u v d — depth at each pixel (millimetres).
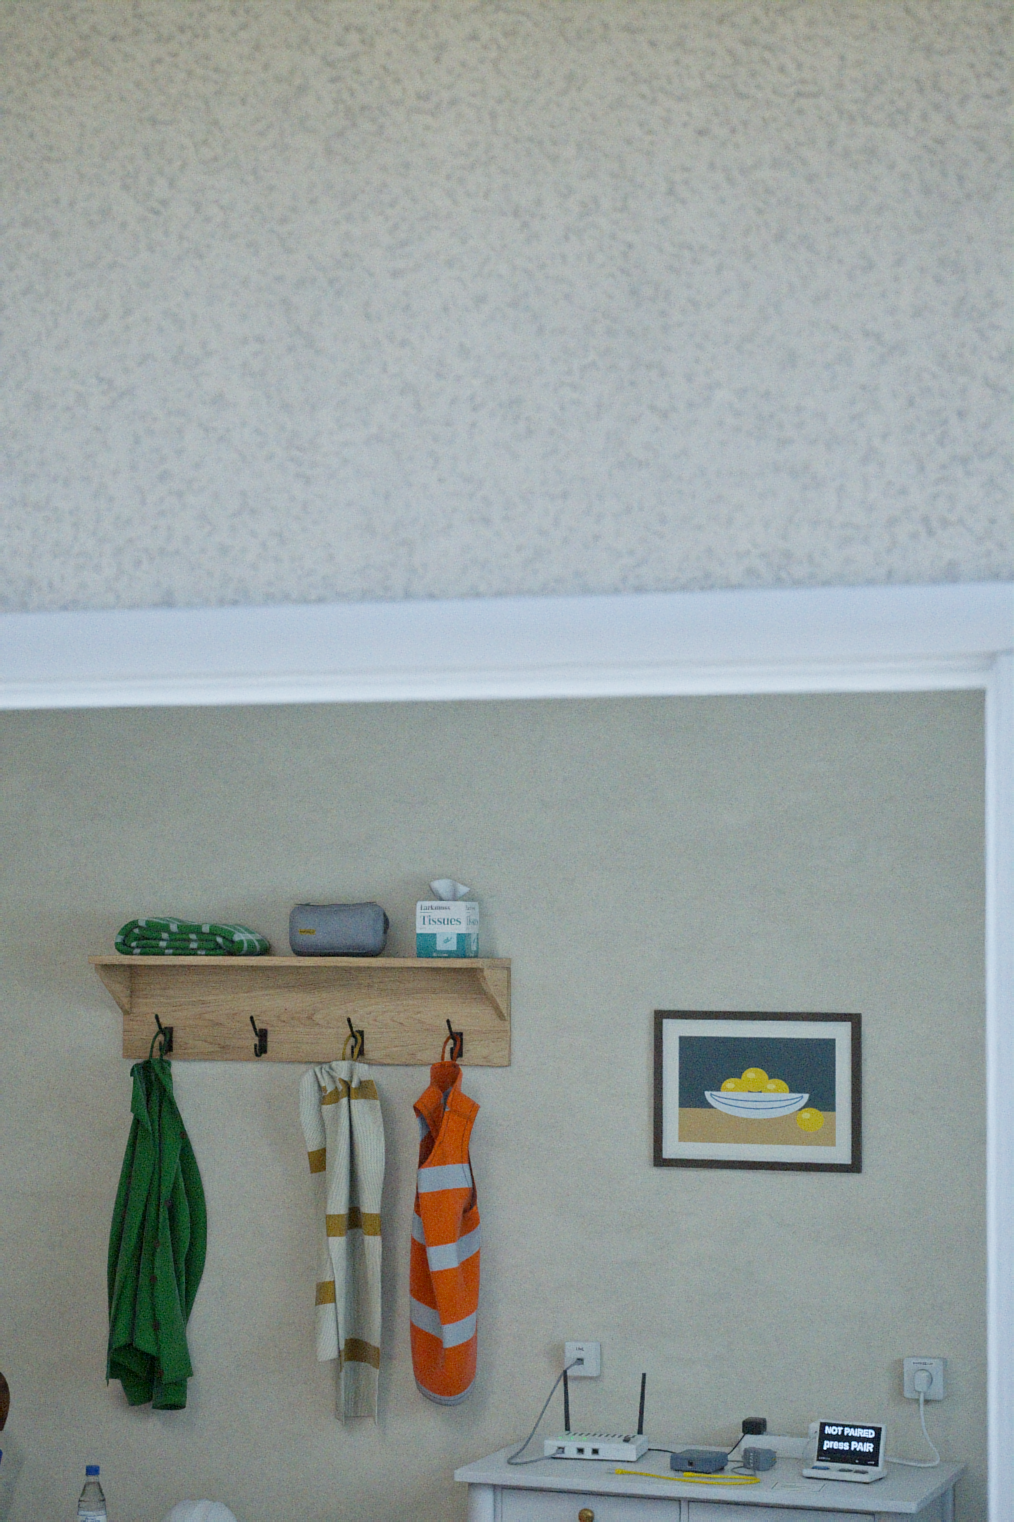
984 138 2269
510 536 2375
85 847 7390
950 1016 6677
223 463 2460
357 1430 7079
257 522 2447
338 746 7186
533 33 2392
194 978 7254
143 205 2496
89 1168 7340
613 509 2349
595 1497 6376
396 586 2405
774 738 6840
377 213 2427
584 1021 6951
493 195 2395
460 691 2429
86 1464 7300
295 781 7218
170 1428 7234
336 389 2431
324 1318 6981
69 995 7383
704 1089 6838
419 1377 6931
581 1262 6923
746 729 6863
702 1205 6837
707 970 6862
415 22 2425
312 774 7204
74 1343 7328
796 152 2316
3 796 7470
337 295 2435
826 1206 6744
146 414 2485
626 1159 6901
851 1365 6707
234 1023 7214
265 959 6998
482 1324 6992
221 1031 7224
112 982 7219
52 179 2525
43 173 2528
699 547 2325
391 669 2402
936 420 2270
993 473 2253
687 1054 6855
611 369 2355
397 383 2414
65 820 7411
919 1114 6687
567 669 2354
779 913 6815
